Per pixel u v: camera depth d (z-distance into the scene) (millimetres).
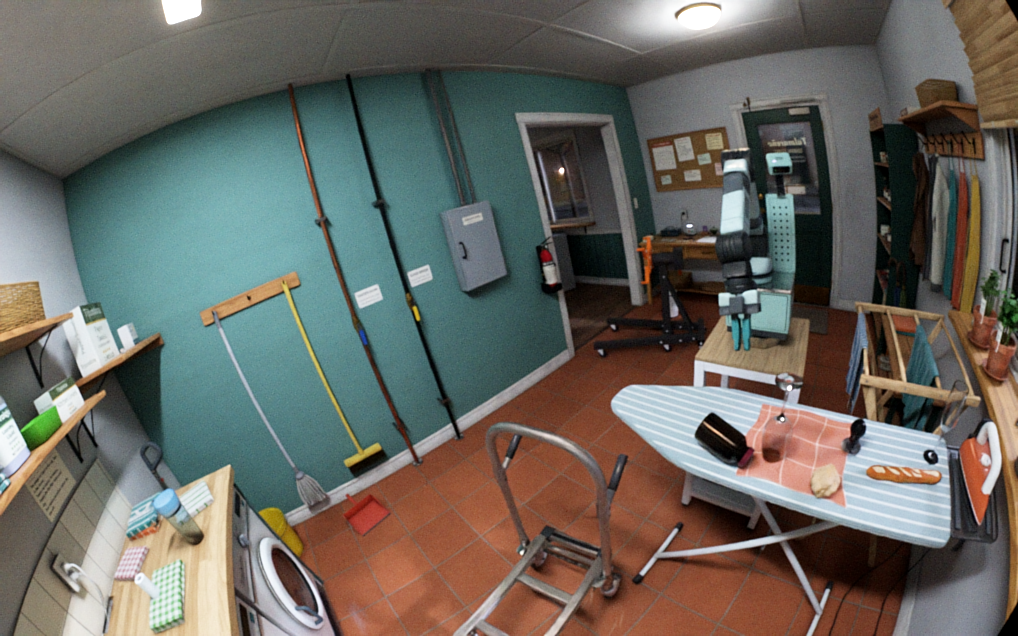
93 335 781
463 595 1239
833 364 1744
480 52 1882
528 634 991
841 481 433
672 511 1375
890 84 966
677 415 887
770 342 978
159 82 776
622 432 2054
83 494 500
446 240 2289
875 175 1543
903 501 271
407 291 2098
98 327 840
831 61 1428
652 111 3256
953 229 522
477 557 1445
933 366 424
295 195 1677
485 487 1922
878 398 852
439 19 1334
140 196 1116
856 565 576
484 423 2563
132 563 494
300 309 1783
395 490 2039
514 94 2459
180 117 1145
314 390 1872
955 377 507
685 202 3451
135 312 1180
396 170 2013
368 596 1270
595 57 2268
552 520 1570
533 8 1378
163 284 1278
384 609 1192
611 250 4605
